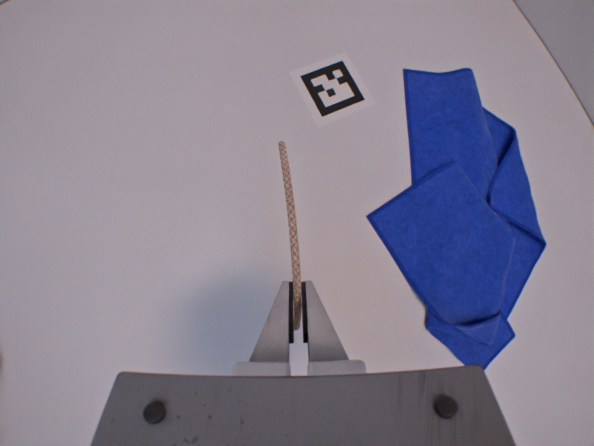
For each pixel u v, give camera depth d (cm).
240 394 8.7
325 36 41.3
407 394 8.6
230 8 40.9
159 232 36.3
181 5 40.5
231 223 37.1
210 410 8.3
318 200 38.1
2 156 36.0
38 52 38.2
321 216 37.9
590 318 38.8
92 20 39.4
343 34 41.5
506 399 36.5
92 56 38.6
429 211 37.9
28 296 34.0
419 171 39.3
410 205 38.4
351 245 37.7
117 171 36.9
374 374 9.2
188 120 38.3
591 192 41.4
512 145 38.6
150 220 36.4
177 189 37.1
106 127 37.5
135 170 37.1
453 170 38.3
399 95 40.8
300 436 7.7
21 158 36.2
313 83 40.1
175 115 38.3
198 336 35.1
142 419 8.0
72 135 37.0
